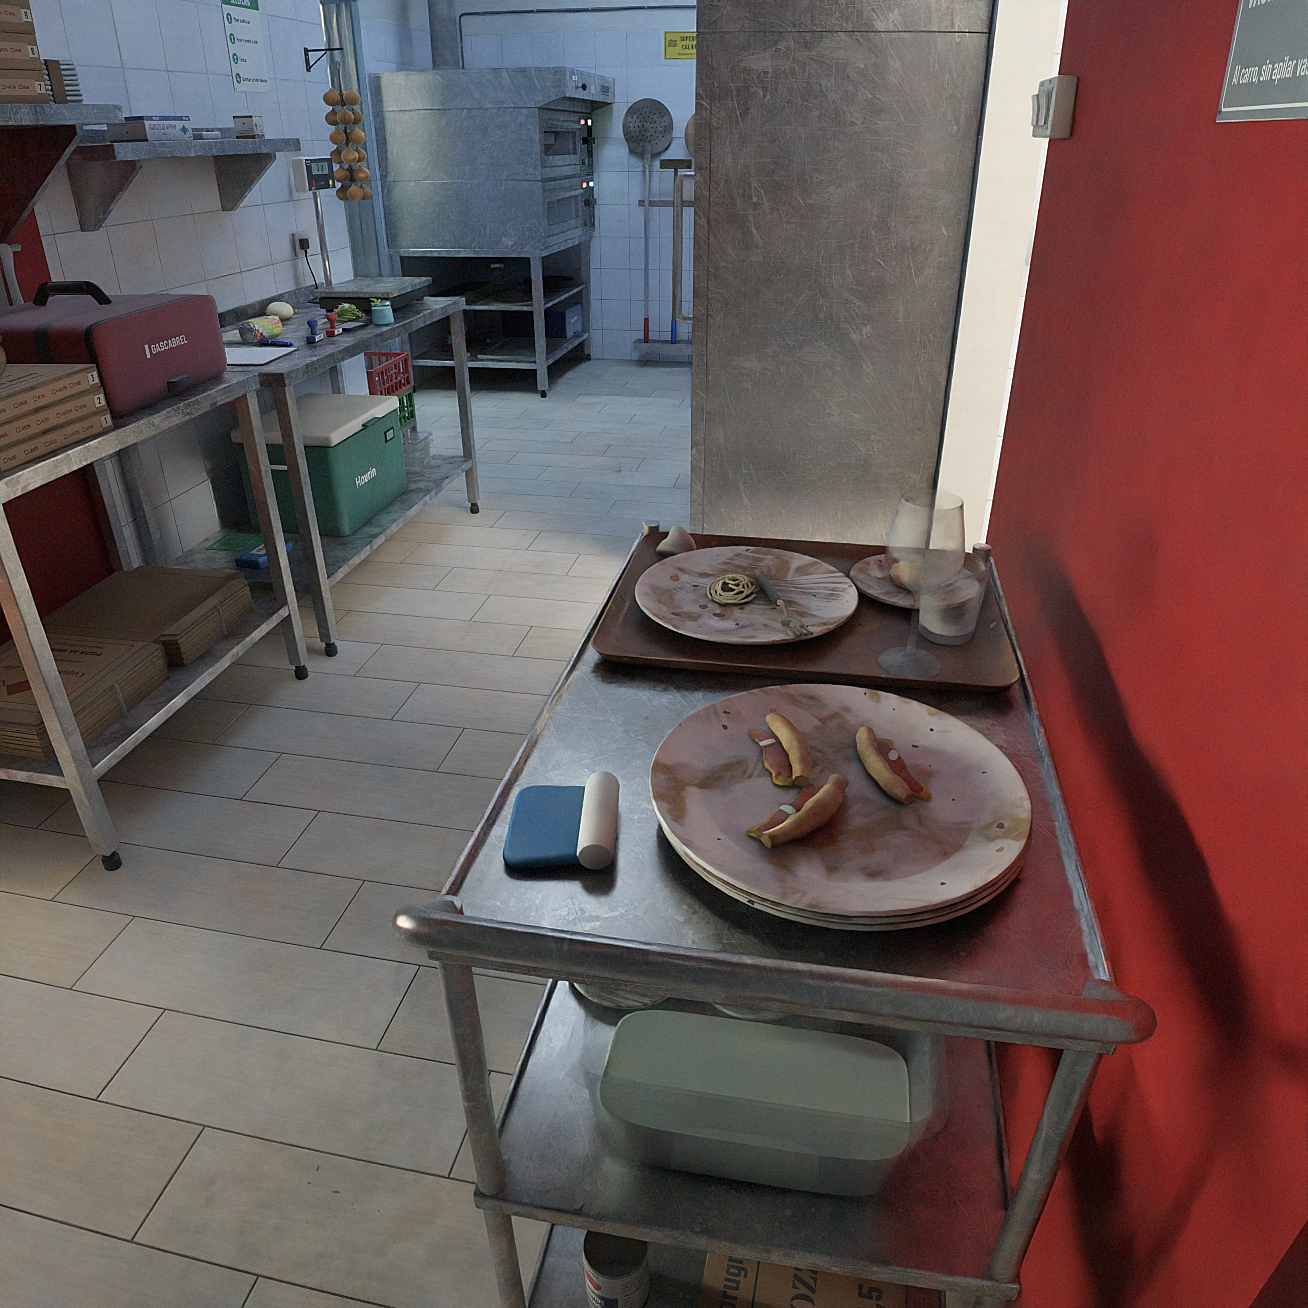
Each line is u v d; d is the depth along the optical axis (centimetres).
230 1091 154.3
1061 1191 97.6
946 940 68.1
